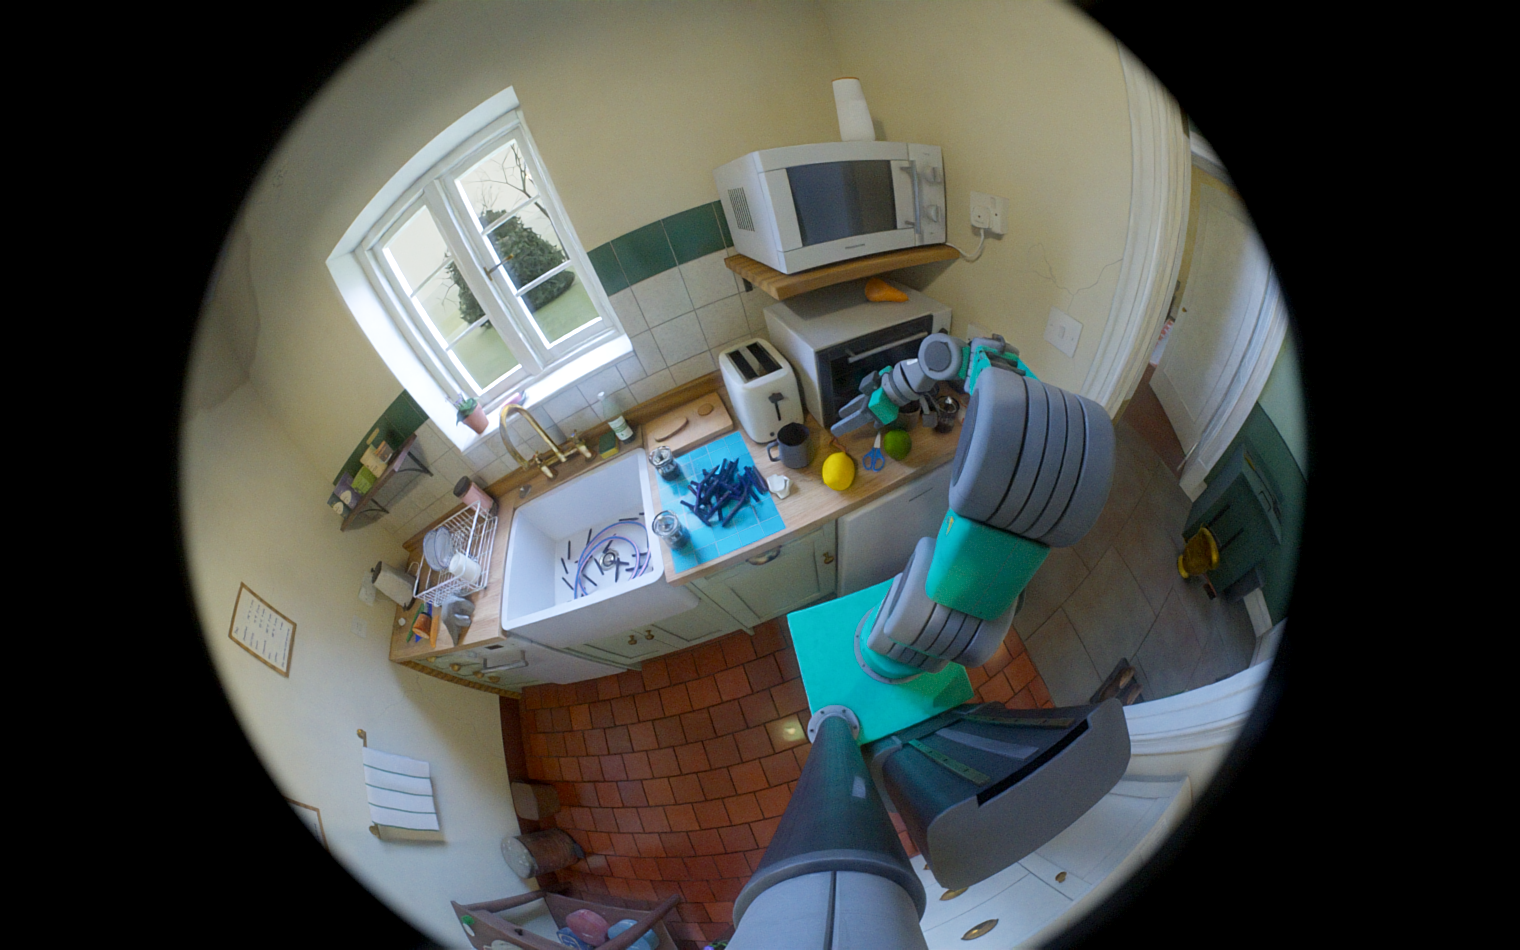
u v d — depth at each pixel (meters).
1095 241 0.232
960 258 0.596
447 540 0.871
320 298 0.287
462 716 0.888
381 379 0.602
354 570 0.674
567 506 1.076
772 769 0.959
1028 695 0.793
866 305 0.760
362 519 0.813
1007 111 0.201
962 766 0.155
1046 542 0.135
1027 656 0.912
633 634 1.006
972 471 0.143
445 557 0.830
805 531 0.723
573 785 0.968
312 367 0.379
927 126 0.394
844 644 0.515
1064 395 0.118
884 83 0.373
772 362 0.815
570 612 0.716
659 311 0.889
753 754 1.022
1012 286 0.491
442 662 0.840
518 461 0.754
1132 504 1.010
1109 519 1.057
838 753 0.159
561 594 1.010
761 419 0.812
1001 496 0.136
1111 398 0.344
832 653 0.510
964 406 0.703
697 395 1.111
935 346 0.393
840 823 0.056
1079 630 0.840
